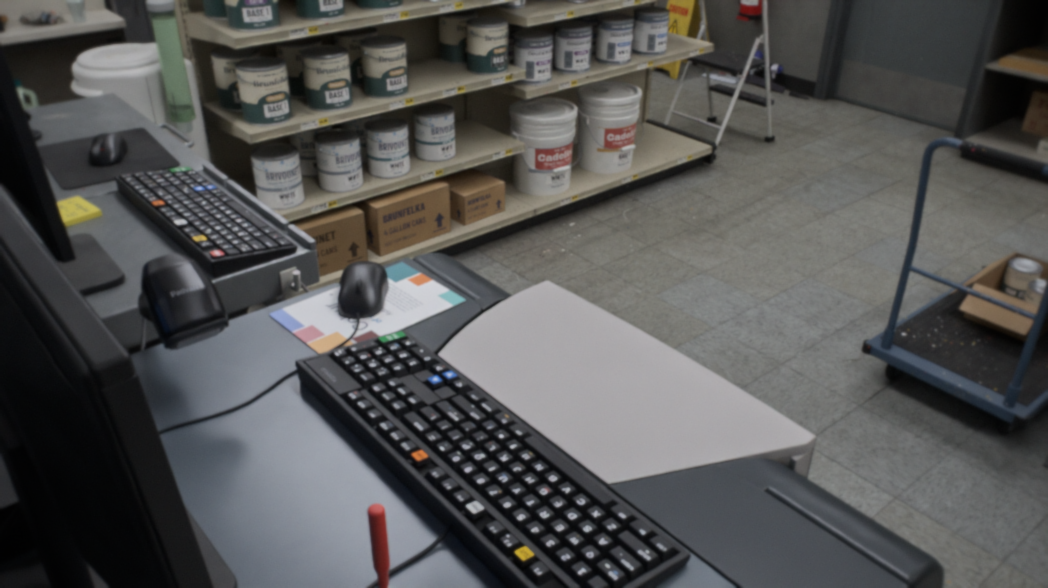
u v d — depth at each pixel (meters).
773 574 0.738
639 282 3.594
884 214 4.175
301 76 3.276
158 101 2.951
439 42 3.841
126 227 1.324
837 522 0.790
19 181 0.958
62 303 0.395
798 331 3.287
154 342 1.289
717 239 3.935
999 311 2.914
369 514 0.631
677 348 3.182
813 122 5.279
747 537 0.773
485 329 1.062
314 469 0.843
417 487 0.799
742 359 3.126
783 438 0.892
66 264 1.196
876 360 3.128
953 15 4.936
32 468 0.578
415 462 0.810
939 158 4.795
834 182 4.500
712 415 0.923
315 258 1.279
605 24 3.972
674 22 5.973
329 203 3.303
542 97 4.083
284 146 3.238
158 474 0.392
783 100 5.633
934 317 3.066
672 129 4.768
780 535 0.776
